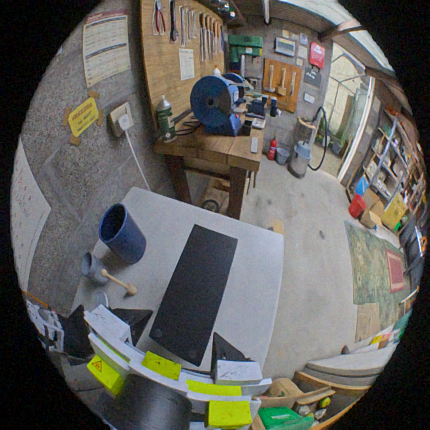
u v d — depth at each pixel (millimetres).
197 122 644
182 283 157
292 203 1489
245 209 1445
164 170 708
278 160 1888
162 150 541
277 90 1299
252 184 1661
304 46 723
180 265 171
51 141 96
